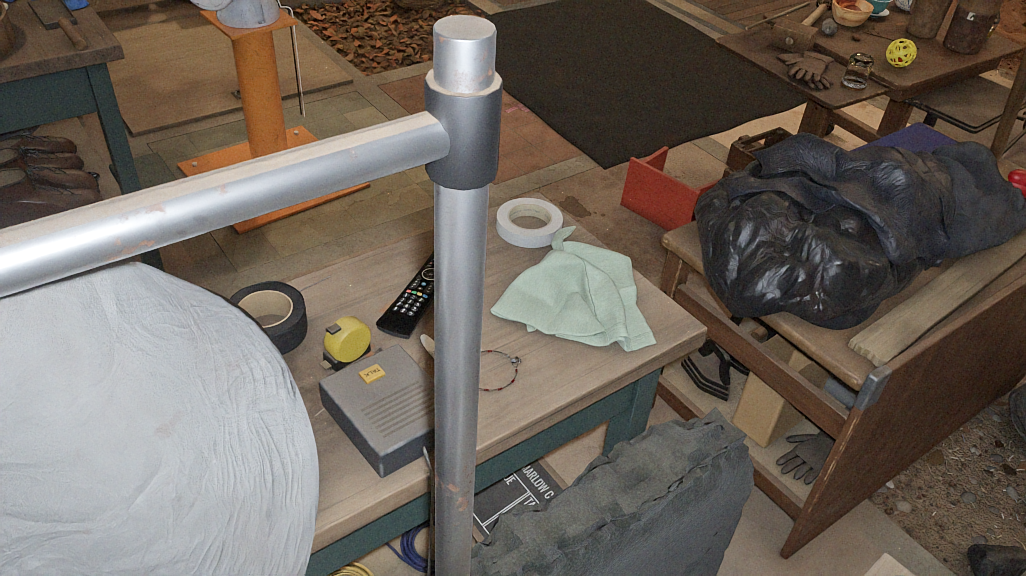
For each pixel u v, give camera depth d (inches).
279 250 108.40
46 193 91.56
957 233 73.92
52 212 91.80
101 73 83.53
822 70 102.27
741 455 51.56
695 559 55.79
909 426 76.67
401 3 174.12
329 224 113.37
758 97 150.06
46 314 16.08
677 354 51.76
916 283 73.15
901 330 66.95
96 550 18.85
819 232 66.01
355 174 17.02
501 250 56.98
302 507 21.64
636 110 143.39
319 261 107.19
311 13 166.32
